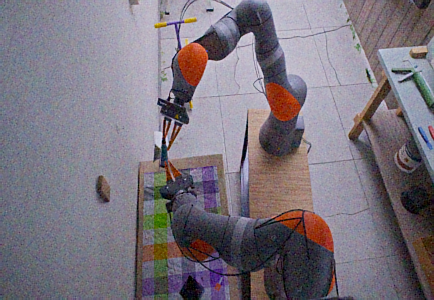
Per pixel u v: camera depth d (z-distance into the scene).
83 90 0.881
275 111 1.561
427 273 1.979
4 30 0.520
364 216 2.457
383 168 2.346
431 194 2.260
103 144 1.041
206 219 0.951
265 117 1.995
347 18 3.442
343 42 3.337
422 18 2.387
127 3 1.613
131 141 1.481
